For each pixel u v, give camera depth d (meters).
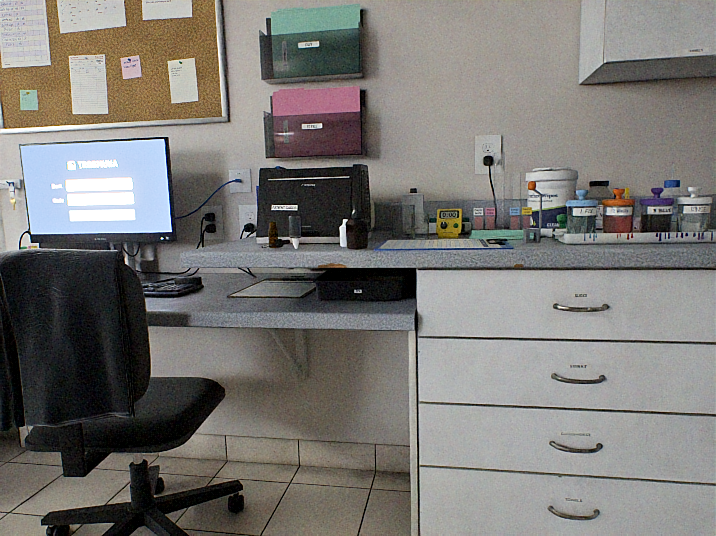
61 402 1.178
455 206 1.748
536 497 1.241
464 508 1.277
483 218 1.738
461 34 1.685
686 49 1.323
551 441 1.212
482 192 1.747
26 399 1.189
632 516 1.208
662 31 1.327
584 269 1.151
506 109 1.695
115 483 1.922
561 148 1.684
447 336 1.242
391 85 1.747
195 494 1.651
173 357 2.043
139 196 1.730
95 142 1.729
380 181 1.801
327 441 1.977
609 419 1.184
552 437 1.213
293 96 1.769
